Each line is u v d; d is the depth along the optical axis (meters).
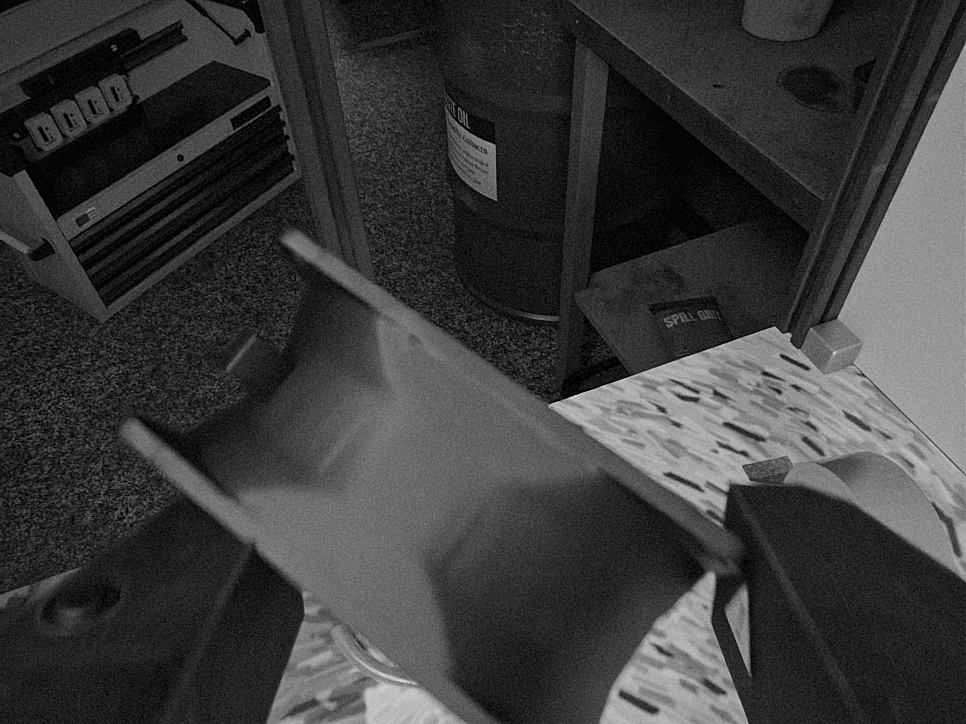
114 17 2.004
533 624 0.096
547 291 1.780
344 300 0.107
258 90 2.113
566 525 0.096
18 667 0.076
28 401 1.809
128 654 0.077
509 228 1.663
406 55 2.848
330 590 0.093
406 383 0.099
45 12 1.861
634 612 0.106
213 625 0.081
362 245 0.336
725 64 0.907
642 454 0.537
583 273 1.435
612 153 1.497
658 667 0.439
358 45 2.928
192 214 2.084
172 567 0.091
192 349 1.888
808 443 0.534
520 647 0.095
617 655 0.107
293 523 0.095
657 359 1.339
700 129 0.864
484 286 1.881
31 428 1.752
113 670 0.075
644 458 0.535
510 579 0.094
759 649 0.092
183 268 2.101
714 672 0.435
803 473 0.434
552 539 0.096
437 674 0.089
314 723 0.431
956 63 0.422
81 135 2.015
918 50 0.409
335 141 0.295
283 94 0.288
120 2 2.004
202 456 0.105
